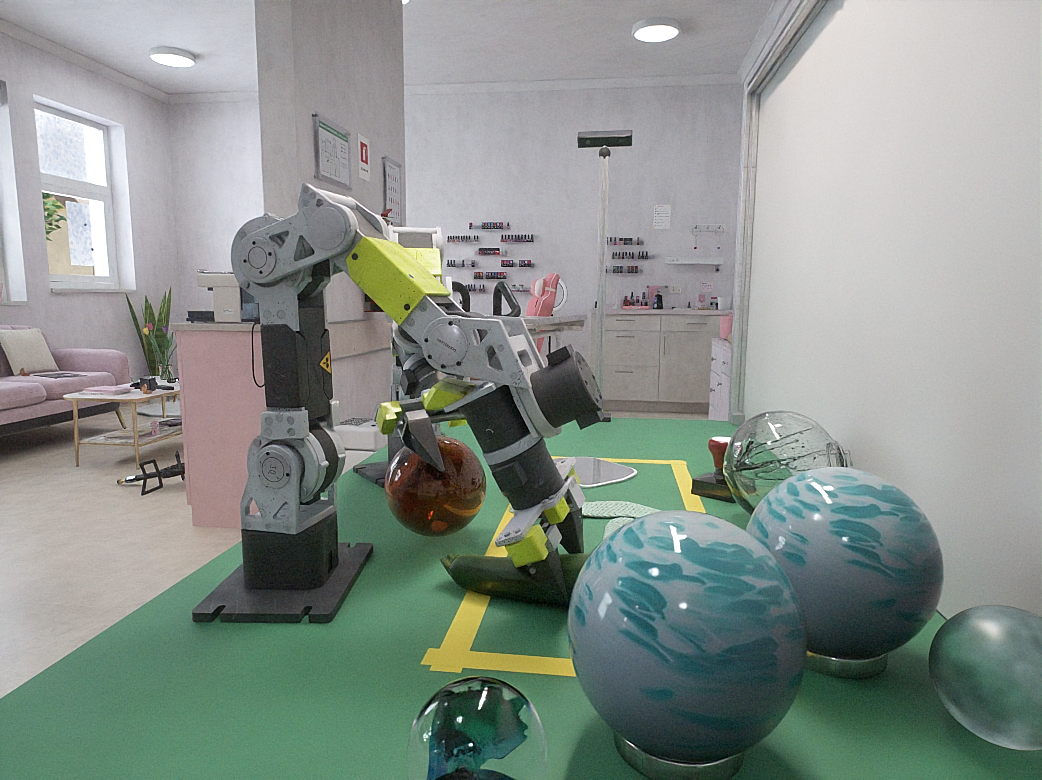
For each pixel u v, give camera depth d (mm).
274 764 430
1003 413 550
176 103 6567
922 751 447
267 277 620
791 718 481
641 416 5774
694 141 5950
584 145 1562
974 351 596
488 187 6258
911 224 728
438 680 526
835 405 958
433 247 975
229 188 6611
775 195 1346
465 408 601
